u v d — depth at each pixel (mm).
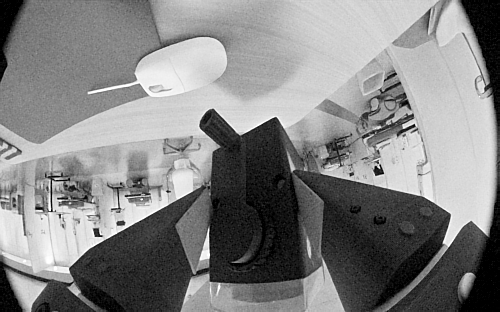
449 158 438
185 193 2228
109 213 4102
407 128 1430
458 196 332
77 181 3015
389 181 2749
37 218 2012
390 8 68
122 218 4349
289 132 3327
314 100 236
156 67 96
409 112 2326
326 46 129
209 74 114
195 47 97
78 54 63
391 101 1999
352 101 2359
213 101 192
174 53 96
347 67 161
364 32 105
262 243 78
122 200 5077
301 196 76
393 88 1966
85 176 2852
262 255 74
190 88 121
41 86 53
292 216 80
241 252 71
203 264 5345
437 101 506
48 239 2425
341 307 1919
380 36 105
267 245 74
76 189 3079
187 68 101
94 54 73
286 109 251
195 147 2995
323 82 191
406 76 707
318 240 54
